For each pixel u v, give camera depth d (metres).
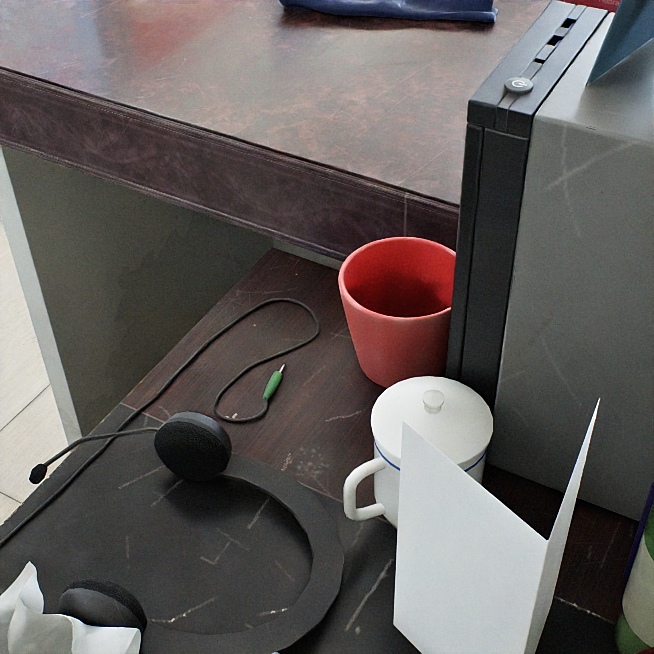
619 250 0.603
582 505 0.765
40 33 1.127
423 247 0.856
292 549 0.742
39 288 1.378
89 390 1.560
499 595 0.554
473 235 0.653
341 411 0.842
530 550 0.507
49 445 1.811
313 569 0.712
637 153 0.558
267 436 0.824
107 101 1.020
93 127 1.049
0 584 0.725
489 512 0.522
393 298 0.890
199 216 1.677
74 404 1.537
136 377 1.668
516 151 0.596
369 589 0.715
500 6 1.151
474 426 0.692
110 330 1.557
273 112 0.989
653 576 0.599
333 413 0.841
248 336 0.913
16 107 1.095
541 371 0.696
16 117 1.106
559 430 0.723
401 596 0.661
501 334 0.693
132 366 1.646
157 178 1.046
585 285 0.632
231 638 0.670
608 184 0.579
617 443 0.703
